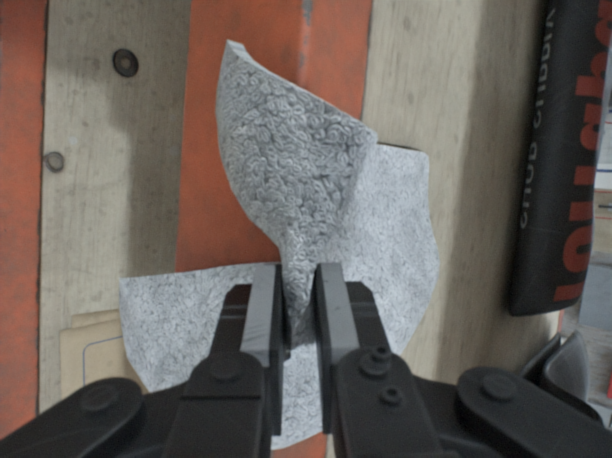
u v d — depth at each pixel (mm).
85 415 60
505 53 252
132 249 424
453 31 192
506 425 58
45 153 352
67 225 374
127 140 405
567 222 296
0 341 344
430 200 198
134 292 145
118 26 382
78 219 380
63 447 55
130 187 414
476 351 293
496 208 281
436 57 183
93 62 370
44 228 360
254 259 133
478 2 210
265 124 92
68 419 59
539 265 304
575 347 482
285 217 99
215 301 121
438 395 70
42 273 363
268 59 126
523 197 333
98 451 56
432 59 180
